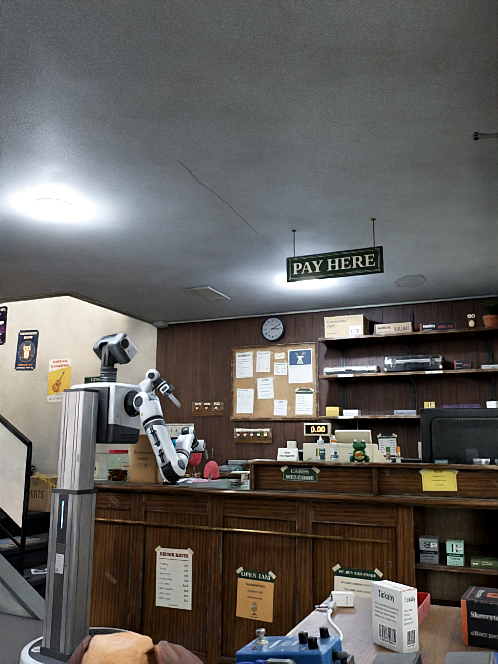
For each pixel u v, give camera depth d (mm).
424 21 1439
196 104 1813
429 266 3452
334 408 4215
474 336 4064
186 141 2039
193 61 1605
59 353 5622
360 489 2373
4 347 5933
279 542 2477
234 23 1456
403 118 1878
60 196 2509
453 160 2153
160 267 3528
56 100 1795
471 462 2369
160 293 4149
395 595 912
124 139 2028
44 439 5514
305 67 1627
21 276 3747
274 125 1930
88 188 2427
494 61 1587
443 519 2742
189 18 1439
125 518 2804
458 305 4193
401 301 4312
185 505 2672
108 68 1638
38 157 2161
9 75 1670
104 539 2831
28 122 1921
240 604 2497
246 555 2526
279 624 2415
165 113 1864
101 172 2281
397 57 1578
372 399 4326
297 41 1520
